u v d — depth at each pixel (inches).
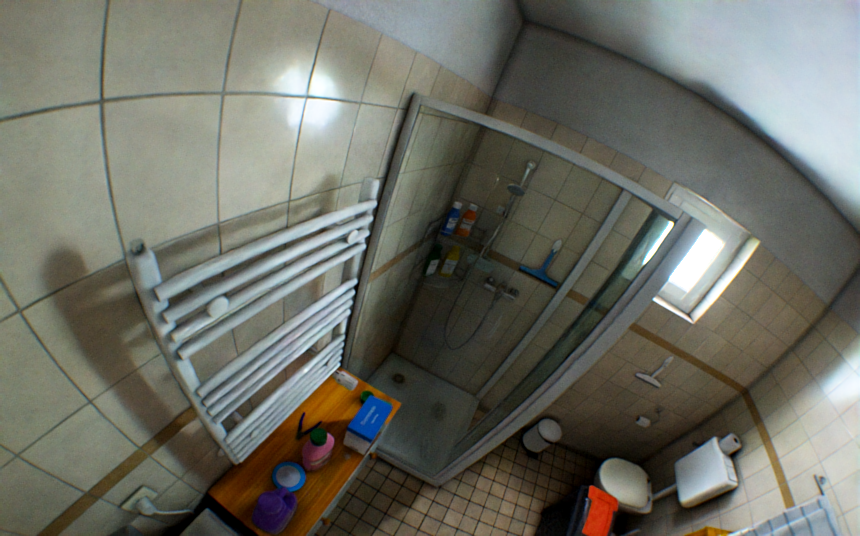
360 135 23.34
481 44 32.37
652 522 50.52
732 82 22.81
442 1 20.29
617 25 27.10
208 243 15.23
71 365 8.46
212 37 8.49
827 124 13.91
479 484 64.67
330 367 35.89
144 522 15.11
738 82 21.78
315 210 23.67
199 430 20.88
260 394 29.32
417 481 61.68
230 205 15.47
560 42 39.49
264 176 16.77
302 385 30.68
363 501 53.91
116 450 11.97
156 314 10.64
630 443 70.91
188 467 20.57
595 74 40.01
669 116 37.84
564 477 70.86
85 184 7.06
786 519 19.05
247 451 24.56
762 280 40.11
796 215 32.18
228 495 25.64
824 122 14.13
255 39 10.39
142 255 9.08
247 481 28.17
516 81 46.02
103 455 10.87
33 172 4.75
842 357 25.44
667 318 53.00
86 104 5.56
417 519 53.44
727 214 39.78
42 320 6.65
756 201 35.89
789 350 40.60
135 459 13.82
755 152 32.57
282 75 13.33
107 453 11.20
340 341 34.45
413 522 52.61
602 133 44.46
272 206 18.94
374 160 27.59
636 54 32.99
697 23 16.80
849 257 27.20
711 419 55.64
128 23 5.04
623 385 64.08
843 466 15.55
